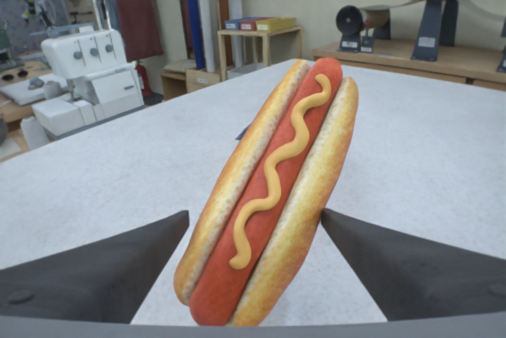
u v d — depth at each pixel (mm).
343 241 111
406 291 63
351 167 399
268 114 154
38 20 2918
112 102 912
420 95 629
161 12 3058
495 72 1044
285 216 134
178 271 129
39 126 730
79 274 64
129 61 2919
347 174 385
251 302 121
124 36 2803
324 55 1472
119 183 398
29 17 2844
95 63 877
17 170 446
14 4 2703
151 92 3710
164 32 3166
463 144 435
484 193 333
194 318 119
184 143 490
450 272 61
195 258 129
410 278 64
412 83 705
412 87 678
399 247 80
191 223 322
